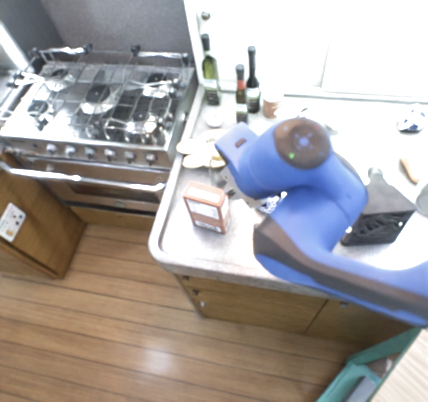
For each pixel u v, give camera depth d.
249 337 1.795
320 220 0.417
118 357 1.811
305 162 0.388
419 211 1.075
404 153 1.137
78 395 1.736
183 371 1.744
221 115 1.386
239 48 1.293
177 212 1.170
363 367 1.541
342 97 1.350
